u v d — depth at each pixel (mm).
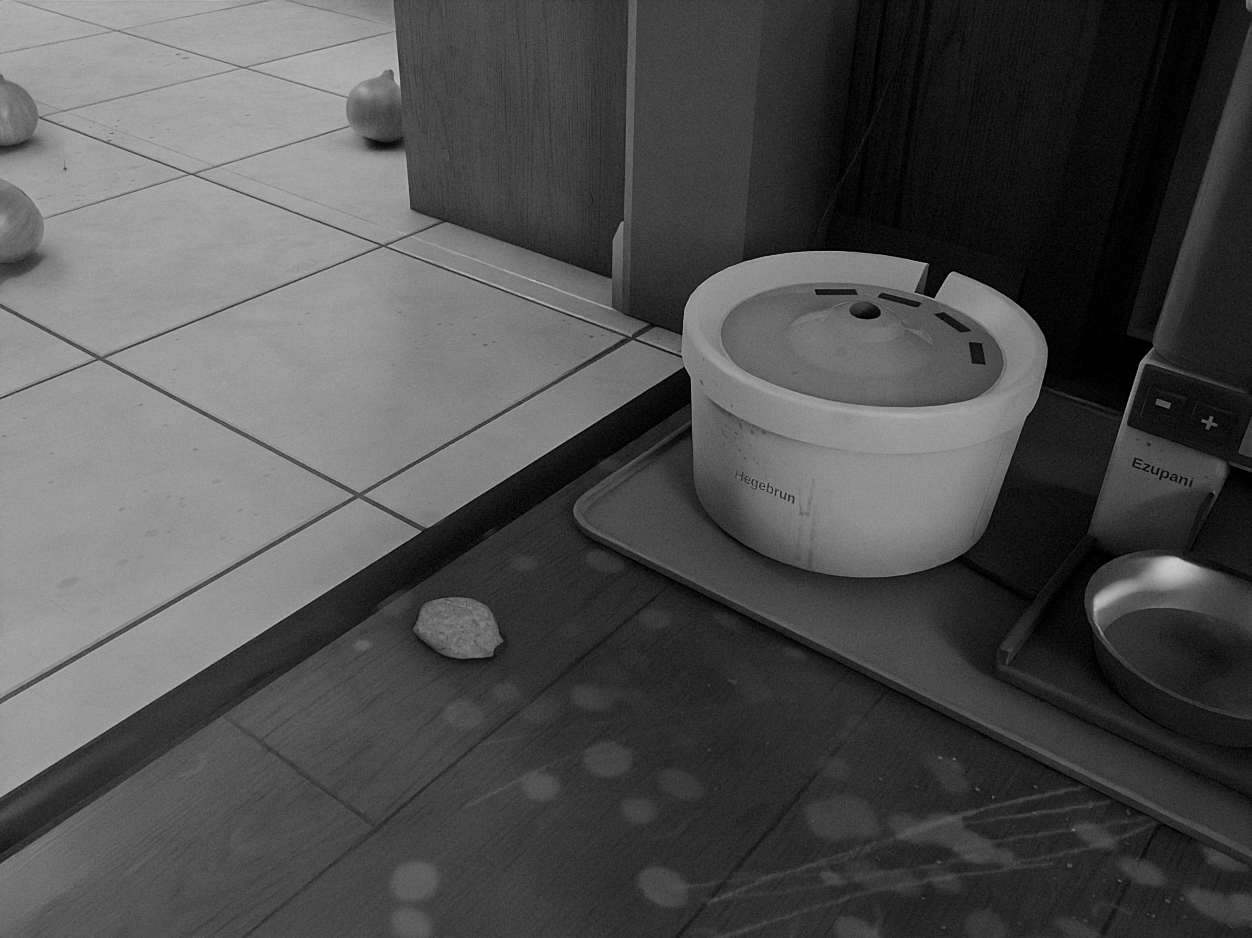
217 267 1123
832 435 668
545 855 573
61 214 1220
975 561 765
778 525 728
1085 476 852
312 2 2023
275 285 1093
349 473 841
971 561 756
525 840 580
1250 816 599
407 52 1159
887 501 697
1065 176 909
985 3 901
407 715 647
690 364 731
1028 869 573
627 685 671
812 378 714
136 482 825
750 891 559
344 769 614
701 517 795
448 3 1099
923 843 584
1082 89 874
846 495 696
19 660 675
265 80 1634
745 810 599
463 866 566
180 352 982
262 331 1017
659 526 785
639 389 951
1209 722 599
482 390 943
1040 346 728
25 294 1064
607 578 750
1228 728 597
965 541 748
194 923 537
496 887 557
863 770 623
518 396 937
